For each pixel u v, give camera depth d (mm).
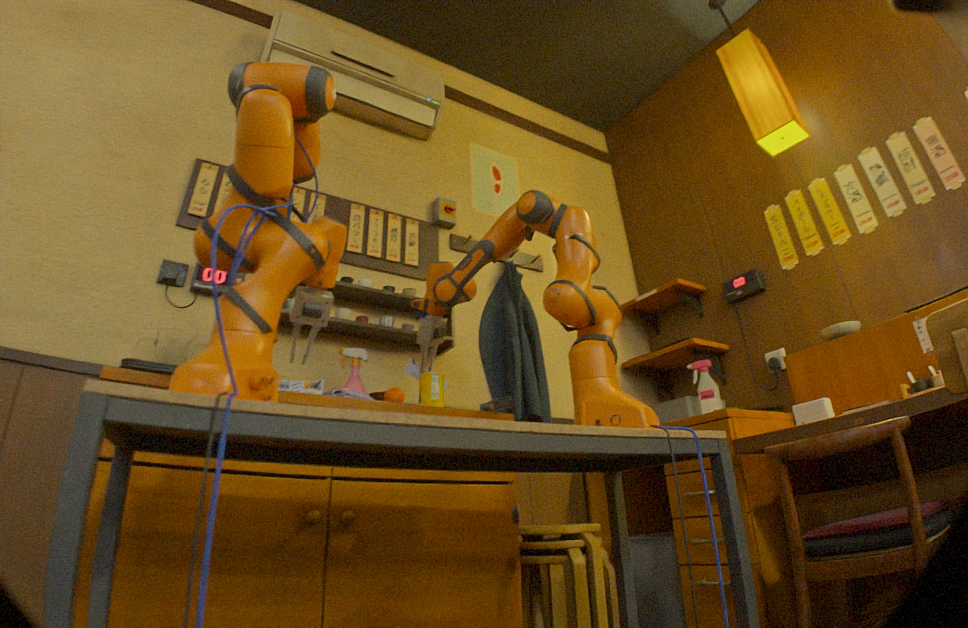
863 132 1892
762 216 2248
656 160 2932
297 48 2075
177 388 701
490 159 2696
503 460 1158
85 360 1381
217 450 908
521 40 2743
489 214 2504
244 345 811
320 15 2538
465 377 2016
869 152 1856
